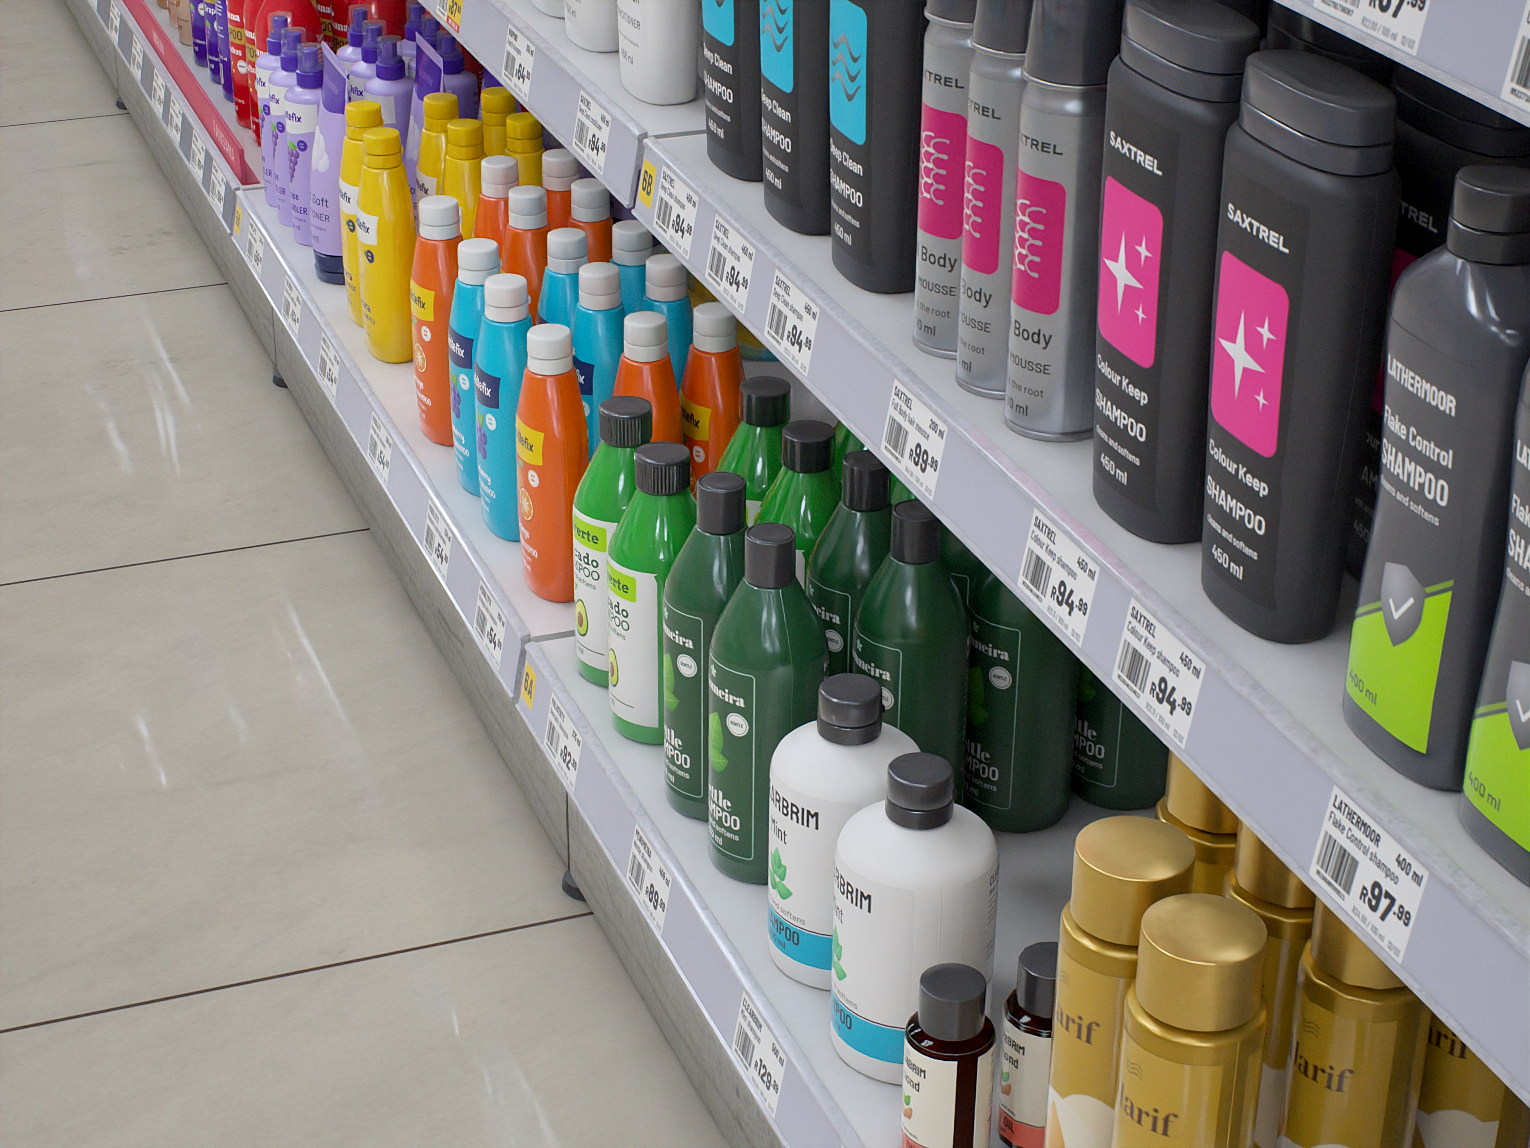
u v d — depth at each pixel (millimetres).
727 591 1461
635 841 1530
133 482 2354
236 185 2465
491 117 2139
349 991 1699
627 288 1871
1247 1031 1002
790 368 1394
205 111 2597
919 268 1294
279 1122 1583
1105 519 1146
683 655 1481
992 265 1230
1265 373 1009
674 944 1476
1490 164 900
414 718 2000
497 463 1806
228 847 1843
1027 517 1171
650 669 1572
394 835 1859
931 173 1266
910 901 1264
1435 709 942
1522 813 895
